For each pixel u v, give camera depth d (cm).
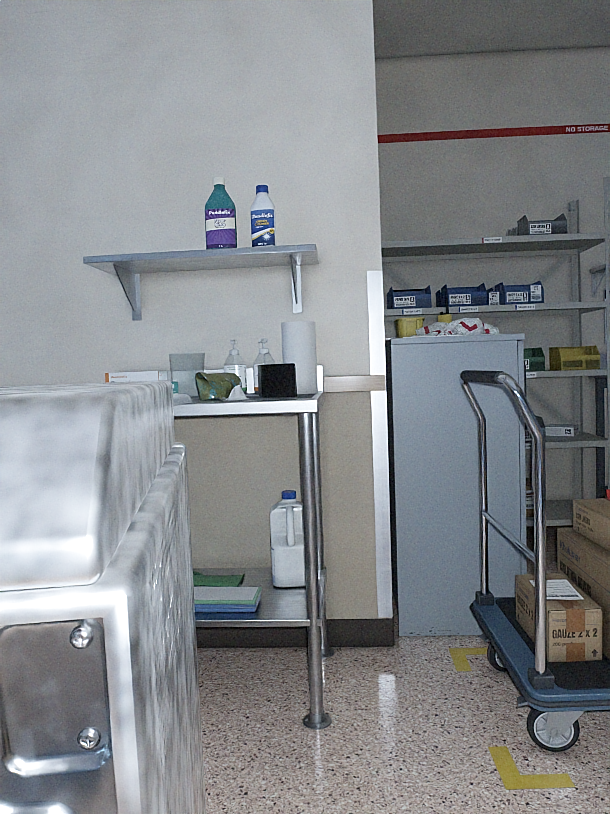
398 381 212.2
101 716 32.0
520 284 355.8
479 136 352.4
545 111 349.3
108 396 35.8
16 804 30.9
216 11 201.7
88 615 28.8
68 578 28.6
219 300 207.1
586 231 351.6
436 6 301.8
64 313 210.8
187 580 73.6
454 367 210.7
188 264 194.6
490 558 213.6
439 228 357.0
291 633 211.4
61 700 31.6
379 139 356.2
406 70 353.0
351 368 205.5
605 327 353.1
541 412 359.1
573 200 351.1
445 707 170.3
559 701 137.9
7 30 206.5
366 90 200.0
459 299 312.8
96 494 30.5
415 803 132.6
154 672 35.8
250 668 197.6
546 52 347.3
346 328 204.9
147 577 34.9
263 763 148.7
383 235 359.2
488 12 308.1
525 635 169.0
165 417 70.3
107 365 210.8
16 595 28.6
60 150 207.7
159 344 209.2
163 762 37.8
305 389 192.1
